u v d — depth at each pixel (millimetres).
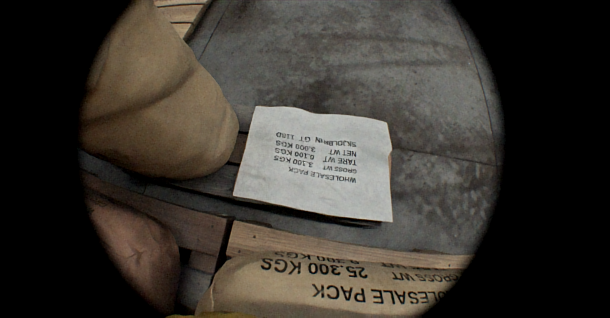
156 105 230
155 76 202
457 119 589
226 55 711
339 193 422
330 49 703
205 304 222
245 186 437
